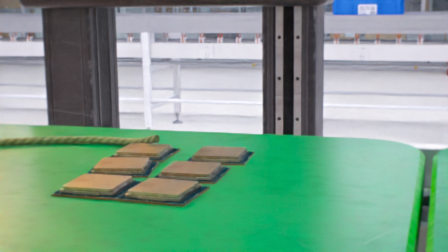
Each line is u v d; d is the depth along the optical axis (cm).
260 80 764.1
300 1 106.1
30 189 42.2
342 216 36.5
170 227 35.1
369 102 609.8
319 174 44.7
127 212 37.6
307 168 46.2
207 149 49.7
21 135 58.0
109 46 126.1
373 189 41.2
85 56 119.0
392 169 45.7
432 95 477.1
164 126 515.4
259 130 496.4
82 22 118.1
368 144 53.0
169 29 458.9
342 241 32.9
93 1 112.9
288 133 113.8
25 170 46.7
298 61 111.5
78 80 120.0
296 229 34.6
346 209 37.6
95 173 44.9
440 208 37.6
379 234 33.7
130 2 111.8
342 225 35.1
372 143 53.3
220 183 42.9
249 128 503.9
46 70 121.0
